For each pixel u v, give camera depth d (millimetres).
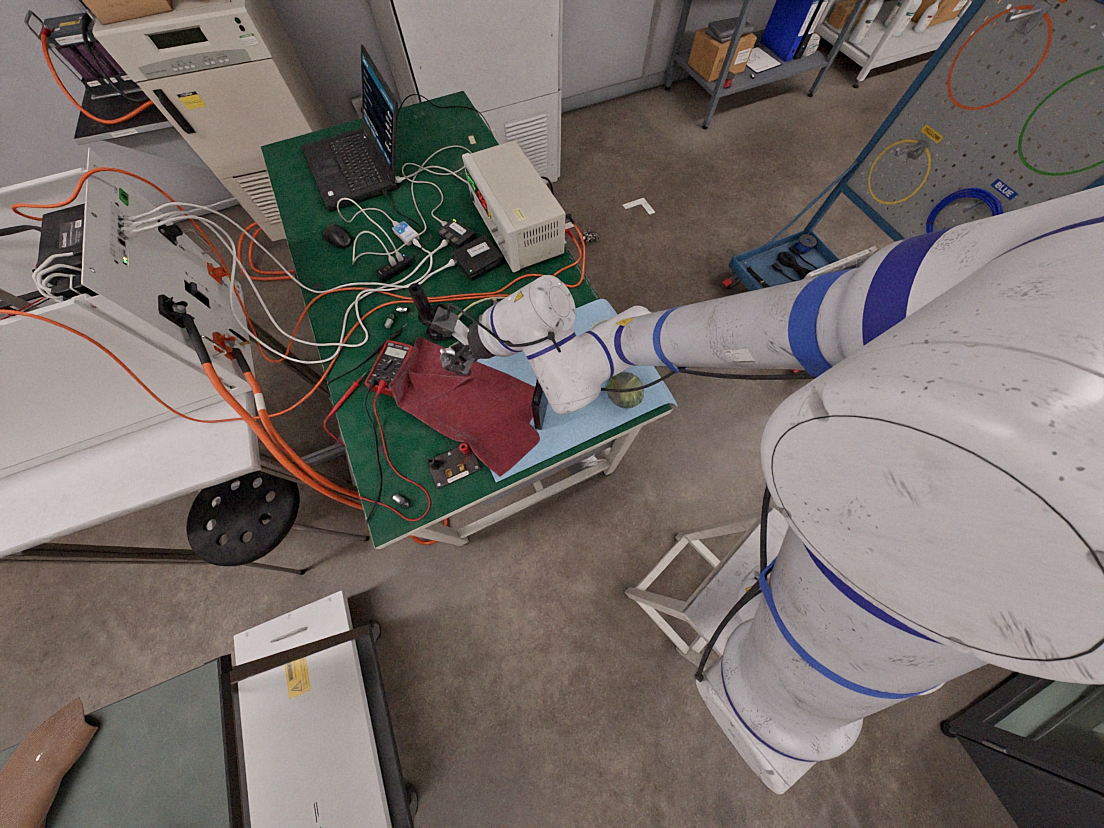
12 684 1335
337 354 980
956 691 1335
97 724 663
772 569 316
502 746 1275
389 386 884
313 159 1240
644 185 2314
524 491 1602
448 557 1502
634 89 2657
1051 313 113
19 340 619
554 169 2117
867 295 256
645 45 2445
